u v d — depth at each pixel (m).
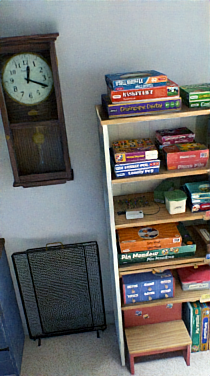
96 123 1.916
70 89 1.830
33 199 2.063
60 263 2.264
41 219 2.122
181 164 1.705
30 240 2.174
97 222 2.167
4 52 1.605
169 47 1.793
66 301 2.322
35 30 1.702
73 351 2.311
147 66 1.820
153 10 1.716
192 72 1.854
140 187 2.065
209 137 1.817
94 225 2.174
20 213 2.092
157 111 1.574
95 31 1.729
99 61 1.788
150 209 1.889
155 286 1.986
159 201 1.940
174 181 2.070
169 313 2.184
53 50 1.620
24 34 1.705
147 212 1.862
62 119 1.753
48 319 2.435
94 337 2.400
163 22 1.742
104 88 1.845
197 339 2.181
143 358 2.221
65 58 1.767
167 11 1.724
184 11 1.731
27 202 2.068
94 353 2.284
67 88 1.827
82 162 1.999
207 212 1.779
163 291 2.006
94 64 1.791
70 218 2.138
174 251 1.896
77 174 2.026
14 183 1.875
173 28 1.758
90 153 1.982
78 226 2.166
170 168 1.709
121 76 1.599
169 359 2.200
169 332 2.129
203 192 1.784
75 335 2.429
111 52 1.776
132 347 2.053
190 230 2.152
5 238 2.151
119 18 1.716
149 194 2.050
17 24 1.684
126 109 1.555
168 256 1.910
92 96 1.855
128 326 2.190
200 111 1.563
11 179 2.000
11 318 2.127
